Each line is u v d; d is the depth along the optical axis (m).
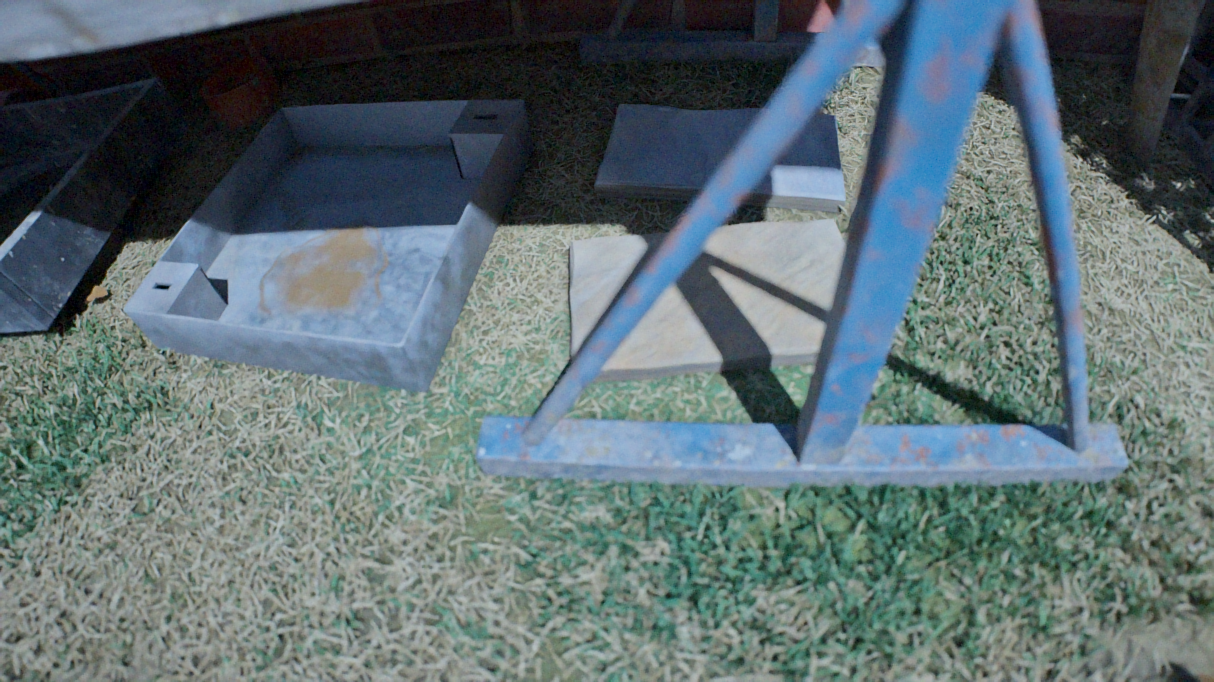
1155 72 0.554
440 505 0.467
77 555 0.444
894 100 0.217
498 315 0.573
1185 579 0.376
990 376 0.478
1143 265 0.552
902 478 0.430
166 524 0.467
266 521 0.466
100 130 0.772
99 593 0.424
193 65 0.913
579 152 0.711
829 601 0.389
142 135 0.705
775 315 0.520
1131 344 0.493
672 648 0.388
